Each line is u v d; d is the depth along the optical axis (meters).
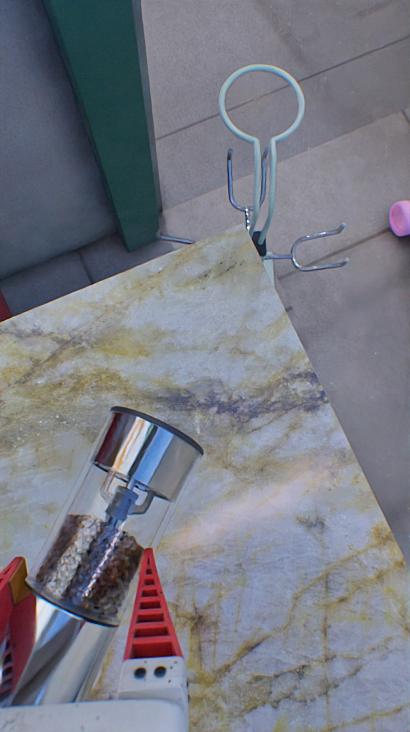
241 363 0.401
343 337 1.240
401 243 1.285
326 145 1.318
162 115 1.311
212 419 0.393
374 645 0.373
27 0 0.581
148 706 0.148
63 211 1.054
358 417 1.211
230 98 1.327
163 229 1.263
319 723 0.363
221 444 0.391
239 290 0.410
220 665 0.366
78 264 1.240
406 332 1.249
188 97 1.322
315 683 0.367
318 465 0.391
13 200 0.937
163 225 1.265
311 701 0.365
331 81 1.347
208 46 1.348
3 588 0.219
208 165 1.295
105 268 1.242
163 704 0.149
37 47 0.646
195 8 1.364
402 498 1.186
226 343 0.403
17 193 0.922
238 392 0.397
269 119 1.322
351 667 0.370
